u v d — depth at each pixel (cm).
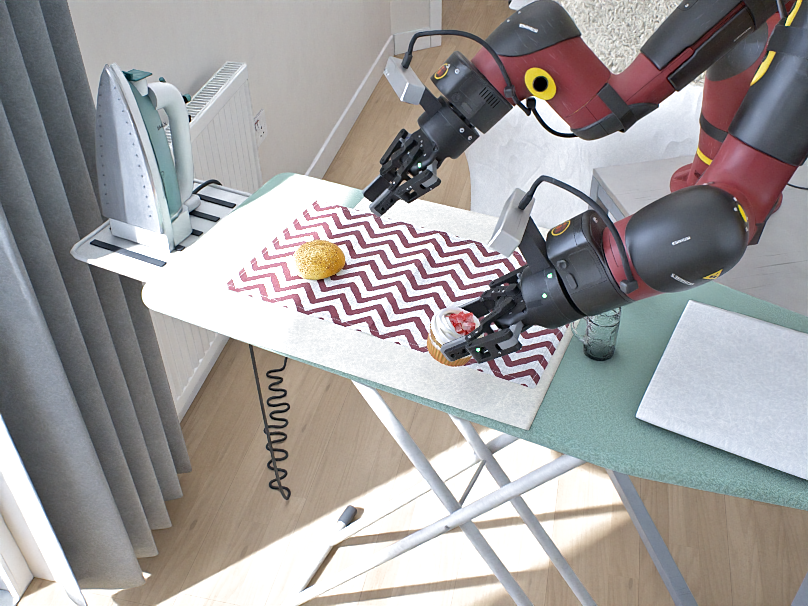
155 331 185.5
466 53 403.1
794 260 147.3
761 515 194.5
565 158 217.8
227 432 218.3
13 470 145.9
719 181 90.7
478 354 92.4
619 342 107.8
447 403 100.0
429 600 179.7
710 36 103.1
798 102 84.6
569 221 87.0
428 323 111.2
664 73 105.3
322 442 214.9
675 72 105.0
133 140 120.0
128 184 125.0
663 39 105.1
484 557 136.7
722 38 103.0
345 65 331.6
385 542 191.2
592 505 197.8
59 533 162.9
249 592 182.1
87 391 149.0
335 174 318.1
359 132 343.6
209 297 116.8
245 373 235.2
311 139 302.1
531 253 88.7
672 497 199.1
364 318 112.2
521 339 108.4
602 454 93.9
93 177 147.1
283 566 187.0
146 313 167.5
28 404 140.5
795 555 186.0
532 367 104.3
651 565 185.0
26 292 126.3
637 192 165.6
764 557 185.8
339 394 228.0
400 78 104.8
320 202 134.9
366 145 335.0
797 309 137.0
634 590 180.3
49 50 125.2
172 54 195.0
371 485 203.9
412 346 107.8
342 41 323.7
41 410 141.3
